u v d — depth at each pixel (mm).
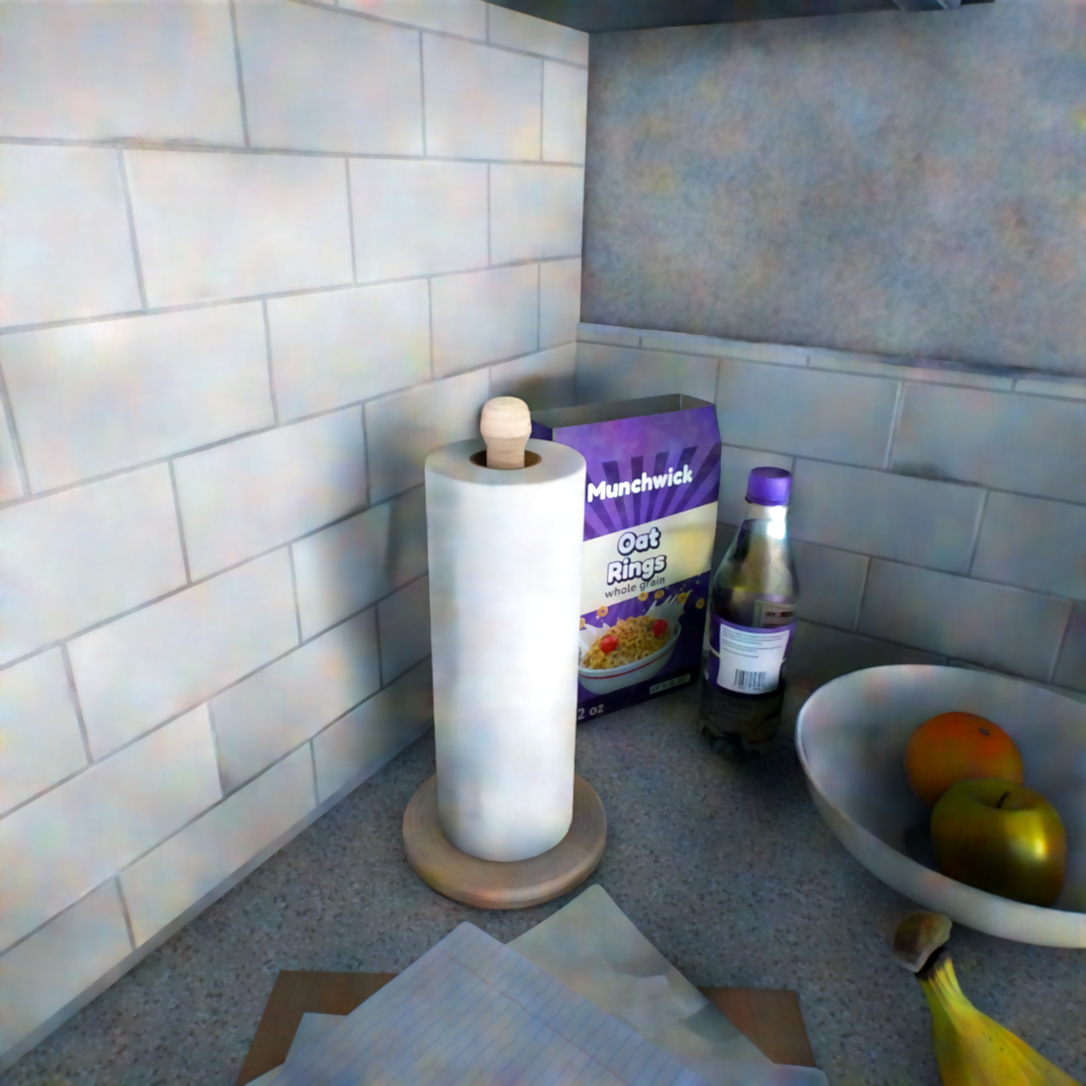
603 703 733
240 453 490
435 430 643
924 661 725
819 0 563
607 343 782
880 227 641
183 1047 453
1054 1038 466
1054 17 549
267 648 542
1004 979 500
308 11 464
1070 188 574
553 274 740
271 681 551
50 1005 461
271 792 575
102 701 447
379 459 595
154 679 472
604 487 649
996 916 453
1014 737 638
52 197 371
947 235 620
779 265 688
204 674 502
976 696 653
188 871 525
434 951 508
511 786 533
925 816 612
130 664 457
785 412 717
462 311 640
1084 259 583
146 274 416
